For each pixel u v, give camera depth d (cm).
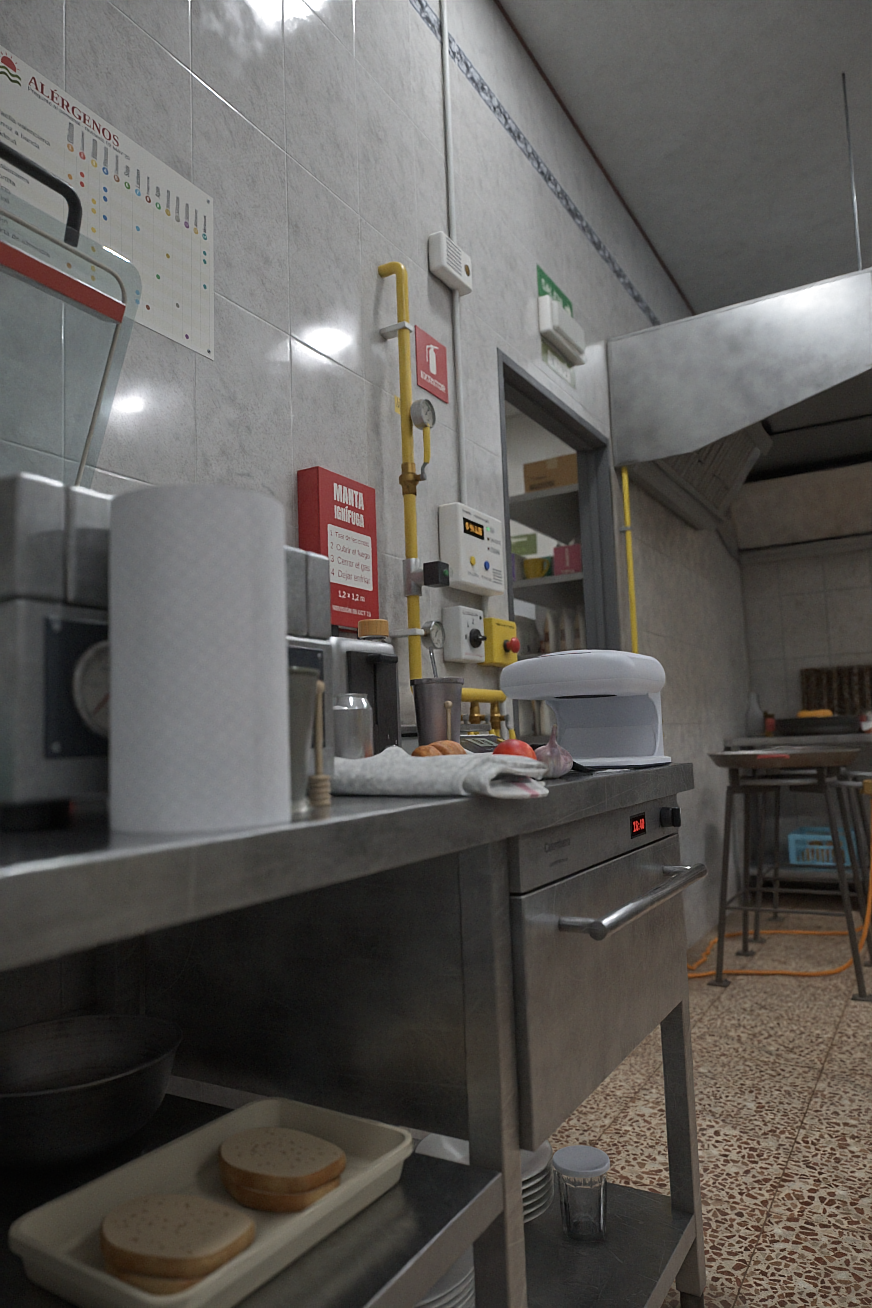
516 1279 86.1
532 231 284.2
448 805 77.1
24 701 59.2
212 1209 74.5
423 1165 87.7
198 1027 112.6
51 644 61.2
